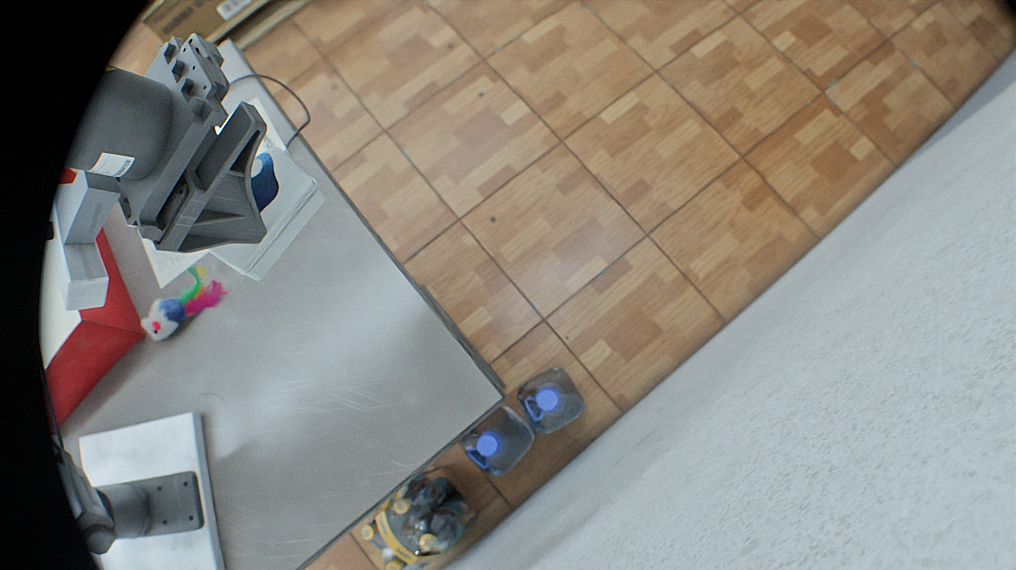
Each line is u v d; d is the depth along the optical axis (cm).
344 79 165.0
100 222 22.8
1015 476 15.6
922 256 49.8
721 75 165.5
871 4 172.5
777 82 165.3
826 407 36.3
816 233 155.7
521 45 167.2
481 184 158.0
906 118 163.6
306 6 171.1
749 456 39.9
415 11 170.0
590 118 162.2
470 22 169.0
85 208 21.4
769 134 161.8
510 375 147.6
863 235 95.8
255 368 53.0
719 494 37.6
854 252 86.9
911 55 168.6
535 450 143.9
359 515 50.4
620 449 94.5
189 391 52.5
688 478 47.0
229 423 51.9
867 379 34.7
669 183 158.3
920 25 171.4
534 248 154.4
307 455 51.4
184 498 47.8
